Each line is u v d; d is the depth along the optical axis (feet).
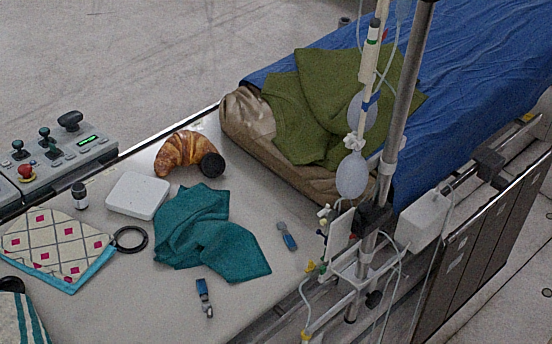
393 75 5.651
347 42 5.952
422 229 4.499
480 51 5.988
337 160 4.855
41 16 11.154
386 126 5.186
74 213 4.756
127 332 4.127
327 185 4.779
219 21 11.387
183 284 4.399
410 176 4.993
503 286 7.908
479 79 5.698
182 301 4.308
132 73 10.254
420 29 3.253
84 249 4.489
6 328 3.906
